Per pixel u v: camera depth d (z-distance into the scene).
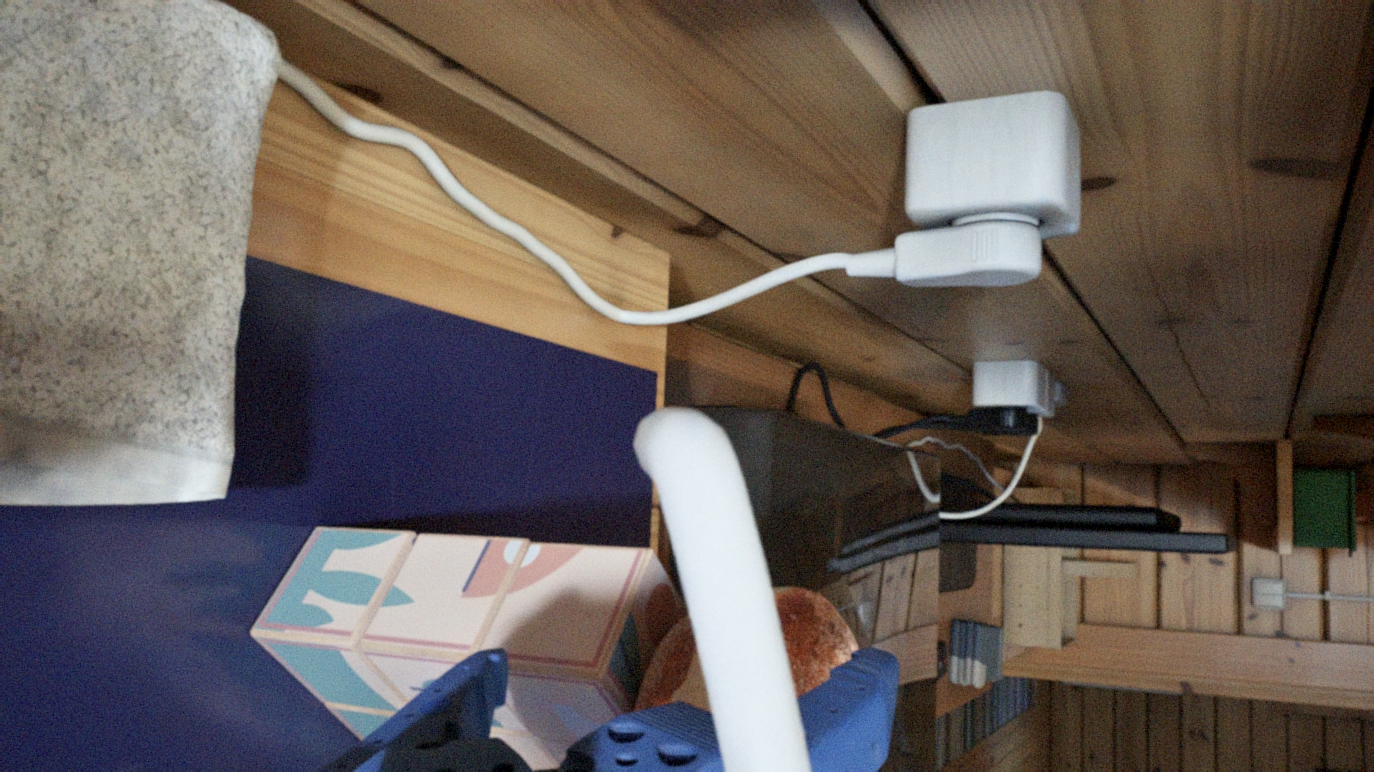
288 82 0.386
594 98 0.470
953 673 1.659
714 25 0.397
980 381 1.151
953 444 1.688
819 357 1.164
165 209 0.308
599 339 0.574
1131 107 0.457
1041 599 2.371
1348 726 5.598
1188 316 0.877
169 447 0.308
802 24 0.393
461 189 0.465
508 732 0.366
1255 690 2.569
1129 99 0.449
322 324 0.403
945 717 4.110
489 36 0.413
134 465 0.299
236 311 0.329
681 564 0.053
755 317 0.954
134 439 0.299
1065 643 2.438
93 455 0.288
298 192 0.394
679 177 0.574
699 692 0.297
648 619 0.334
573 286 0.546
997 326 0.951
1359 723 5.578
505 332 0.501
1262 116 0.461
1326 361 1.065
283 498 0.386
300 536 0.393
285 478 0.387
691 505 0.052
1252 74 0.421
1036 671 2.786
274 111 0.385
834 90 0.452
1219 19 0.377
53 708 0.312
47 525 0.311
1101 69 0.421
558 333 0.541
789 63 0.427
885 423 1.390
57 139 0.280
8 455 0.269
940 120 0.461
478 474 0.483
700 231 0.679
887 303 0.873
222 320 0.323
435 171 0.454
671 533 0.053
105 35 0.284
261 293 0.378
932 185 0.460
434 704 0.205
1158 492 2.584
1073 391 1.356
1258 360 1.074
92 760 0.322
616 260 0.591
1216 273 0.734
